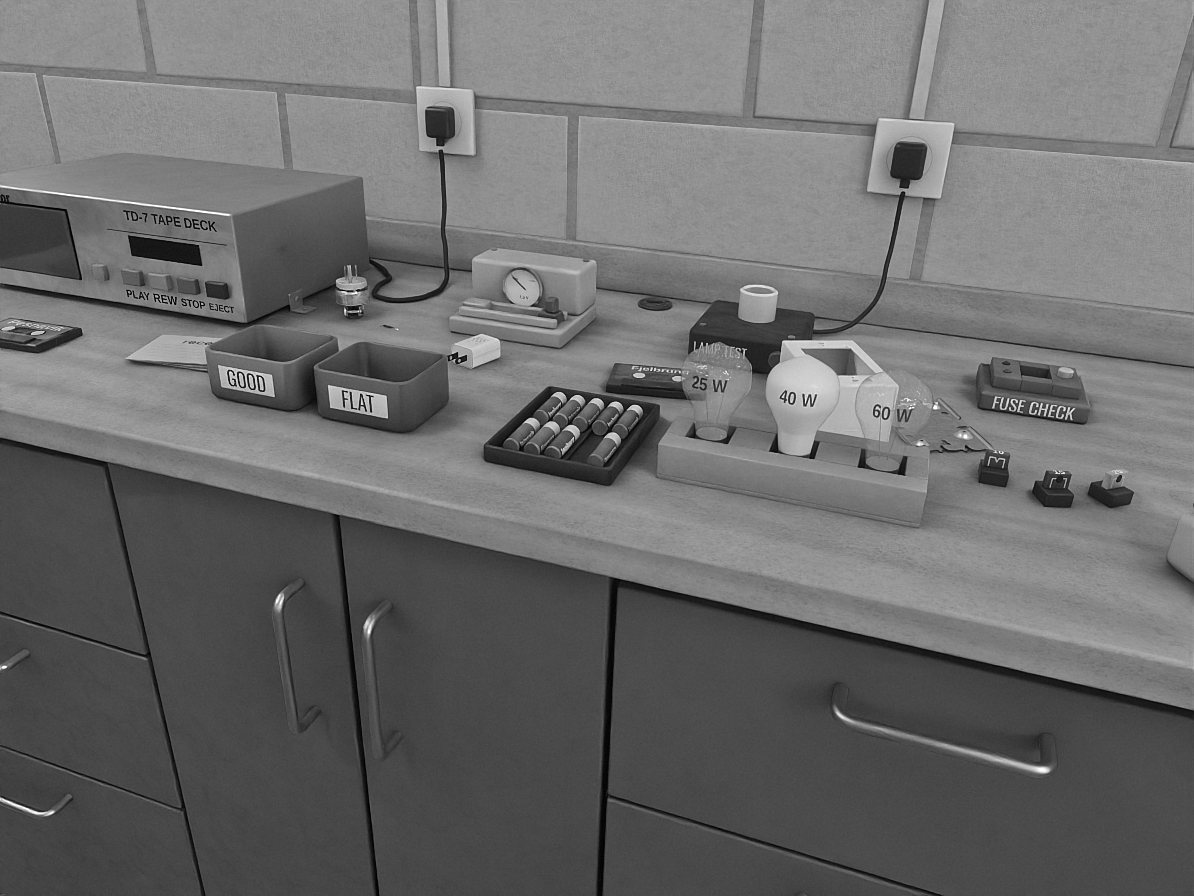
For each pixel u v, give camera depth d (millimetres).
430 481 749
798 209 1139
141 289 1086
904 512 704
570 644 752
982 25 996
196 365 946
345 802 941
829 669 677
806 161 1113
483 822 880
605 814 848
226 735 964
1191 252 1016
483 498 726
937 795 690
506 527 706
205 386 909
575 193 1230
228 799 1011
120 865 1151
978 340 1108
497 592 756
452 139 1243
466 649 795
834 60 1058
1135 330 1047
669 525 698
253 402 868
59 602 969
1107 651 583
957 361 1040
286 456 780
